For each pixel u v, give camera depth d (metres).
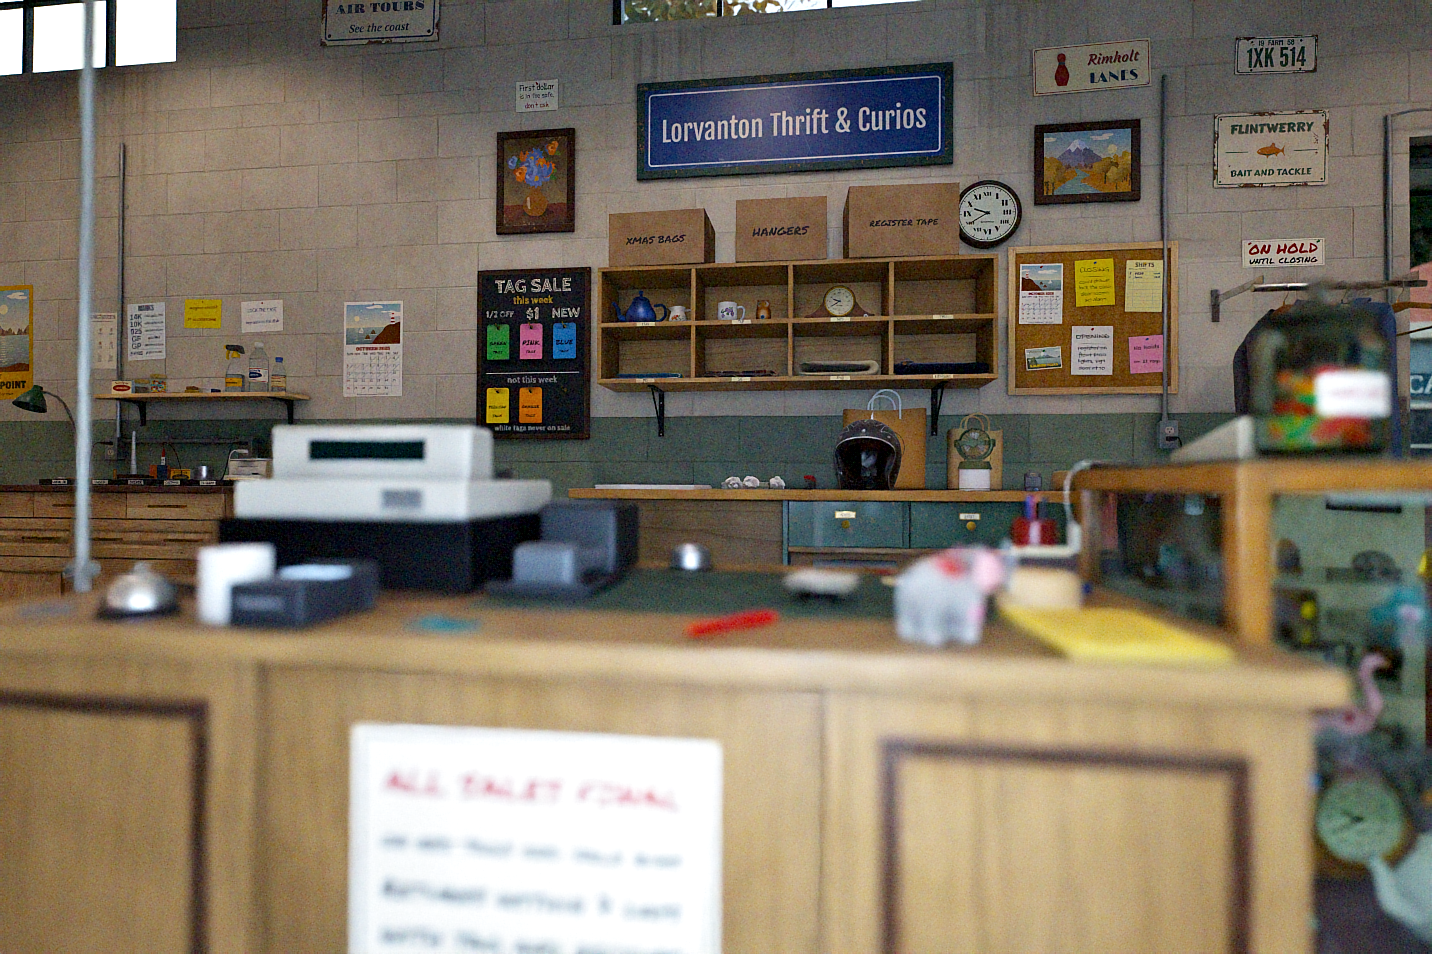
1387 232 2.842
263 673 0.807
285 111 3.501
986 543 2.478
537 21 3.334
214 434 3.534
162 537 2.918
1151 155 2.974
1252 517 0.841
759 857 0.734
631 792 0.752
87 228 1.070
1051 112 3.028
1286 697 0.634
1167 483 1.012
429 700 0.783
